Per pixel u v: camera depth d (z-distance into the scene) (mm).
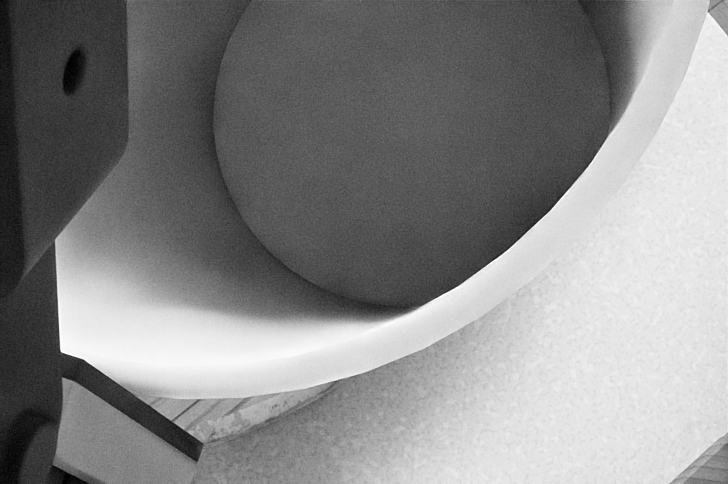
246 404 554
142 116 233
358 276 251
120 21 102
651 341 640
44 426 117
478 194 249
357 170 253
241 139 256
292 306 222
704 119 670
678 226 655
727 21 1731
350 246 252
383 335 144
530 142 249
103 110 103
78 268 184
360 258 251
